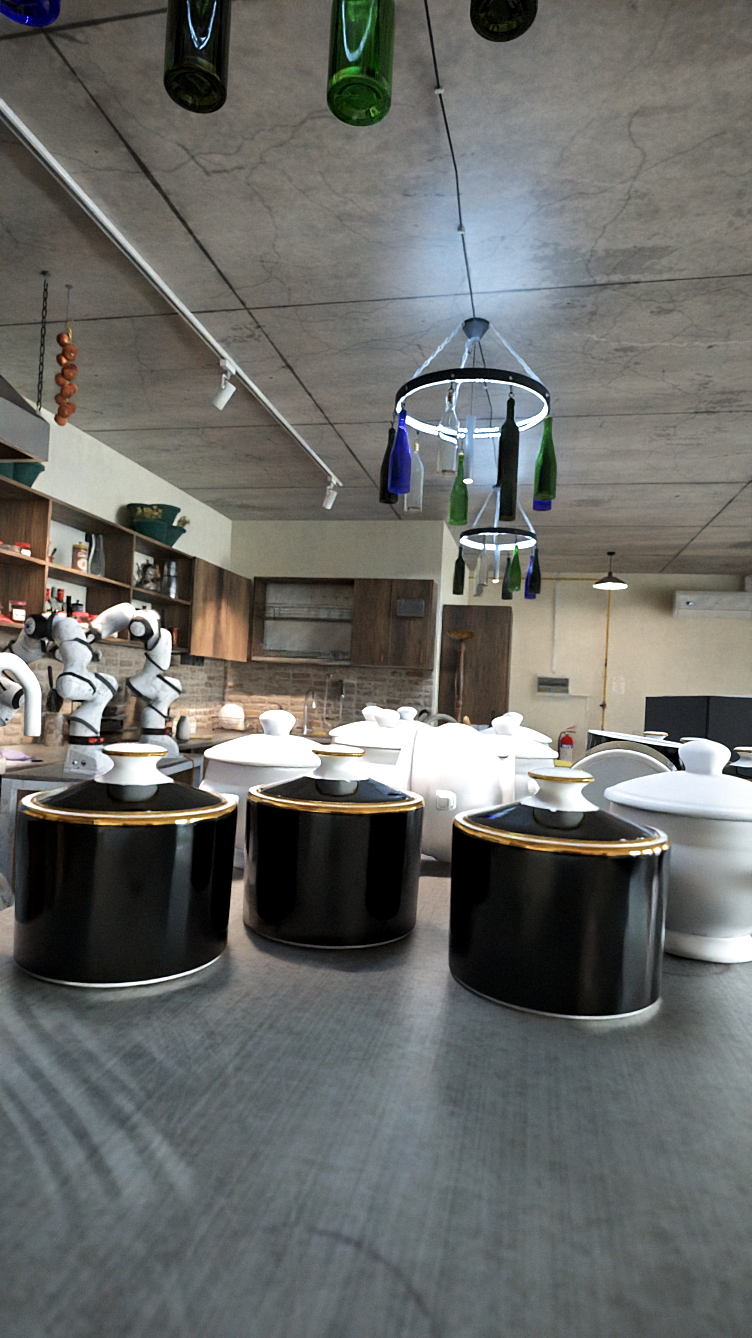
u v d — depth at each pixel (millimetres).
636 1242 179
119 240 2488
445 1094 240
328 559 6526
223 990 313
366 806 372
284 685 6586
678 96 1808
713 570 7940
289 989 318
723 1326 156
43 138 2061
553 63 1733
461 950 331
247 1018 288
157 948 313
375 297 2801
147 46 1744
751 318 2811
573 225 2317
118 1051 257
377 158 2071
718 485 4924
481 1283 164
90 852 304
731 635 8126
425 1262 169
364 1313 154
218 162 2120
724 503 5345
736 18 1596
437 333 3055
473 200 2225
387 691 6379
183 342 3255
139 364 3505
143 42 1734
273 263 2611
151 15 1662
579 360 3229
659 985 322
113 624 3449
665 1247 177
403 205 2264
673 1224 185
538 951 303
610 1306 159
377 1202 188
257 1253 169
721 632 8149
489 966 315
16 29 1716
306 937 366
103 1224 175
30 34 1728
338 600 6474
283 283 2737
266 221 2377
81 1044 261
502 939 311
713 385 3409
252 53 1748
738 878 356
